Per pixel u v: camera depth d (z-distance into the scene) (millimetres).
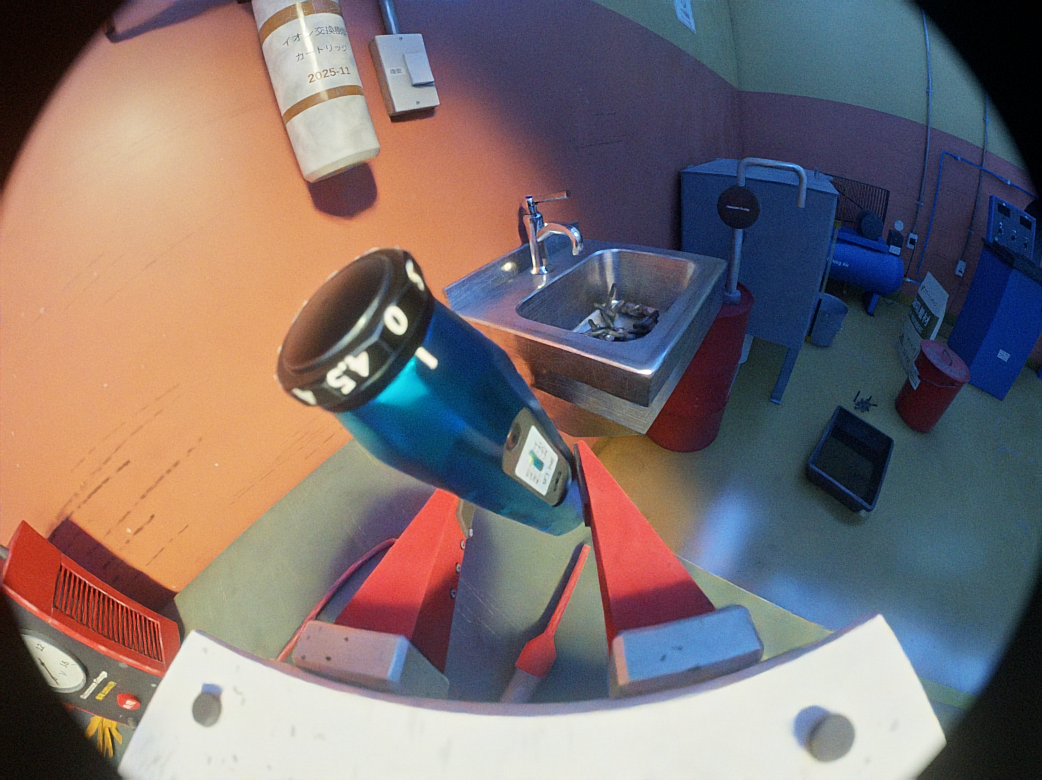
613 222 834
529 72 457
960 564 421
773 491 991
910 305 1518
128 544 223
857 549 708
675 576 60
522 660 201
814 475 928
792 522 881
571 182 655
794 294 980
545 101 513
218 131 202
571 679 200
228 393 320
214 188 229
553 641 216
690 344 449
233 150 225
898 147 976
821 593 668
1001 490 434
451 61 355
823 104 1226
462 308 553
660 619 51
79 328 150
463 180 469
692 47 883
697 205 1057
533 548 297
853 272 1526
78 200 106
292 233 321
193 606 263
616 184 785
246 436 352
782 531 872
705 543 937
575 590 258
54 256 102
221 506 338
